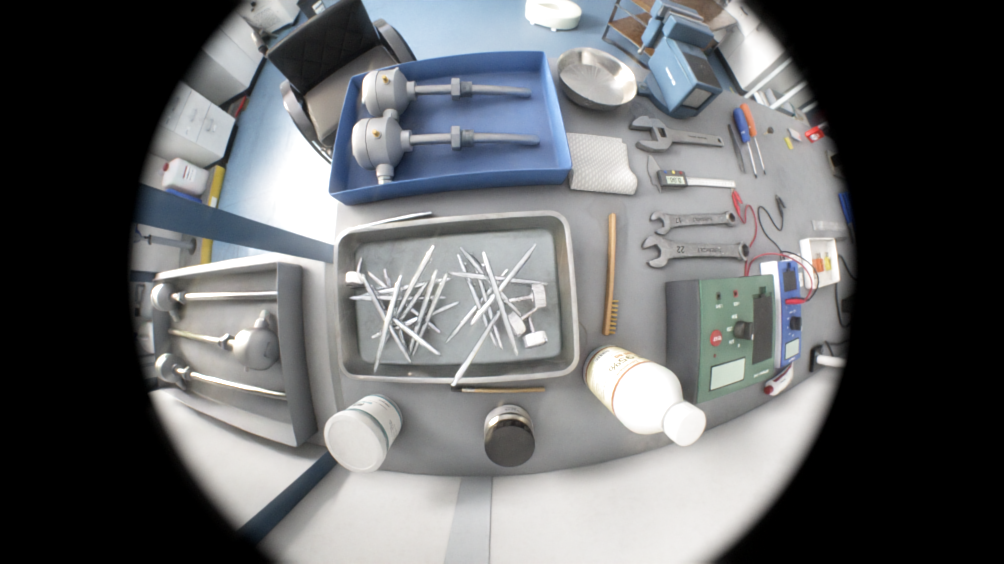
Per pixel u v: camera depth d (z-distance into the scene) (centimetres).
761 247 31.7
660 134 33.0
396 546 16.5
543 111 34.6
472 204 33.5
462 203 33.6
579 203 33.2
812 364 27.7
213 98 121.4
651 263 31.3
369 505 22.1
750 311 23.6
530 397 30.7
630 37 115.8
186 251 115.0
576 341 27.5
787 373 27.0
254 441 29.3
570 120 34.7
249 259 37.0
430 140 30.6
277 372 34.3
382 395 31.1
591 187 32.3
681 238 32.3
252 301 35.8
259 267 33.3
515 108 34.8
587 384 28.8
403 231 30.8
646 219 32.8
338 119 67.3
